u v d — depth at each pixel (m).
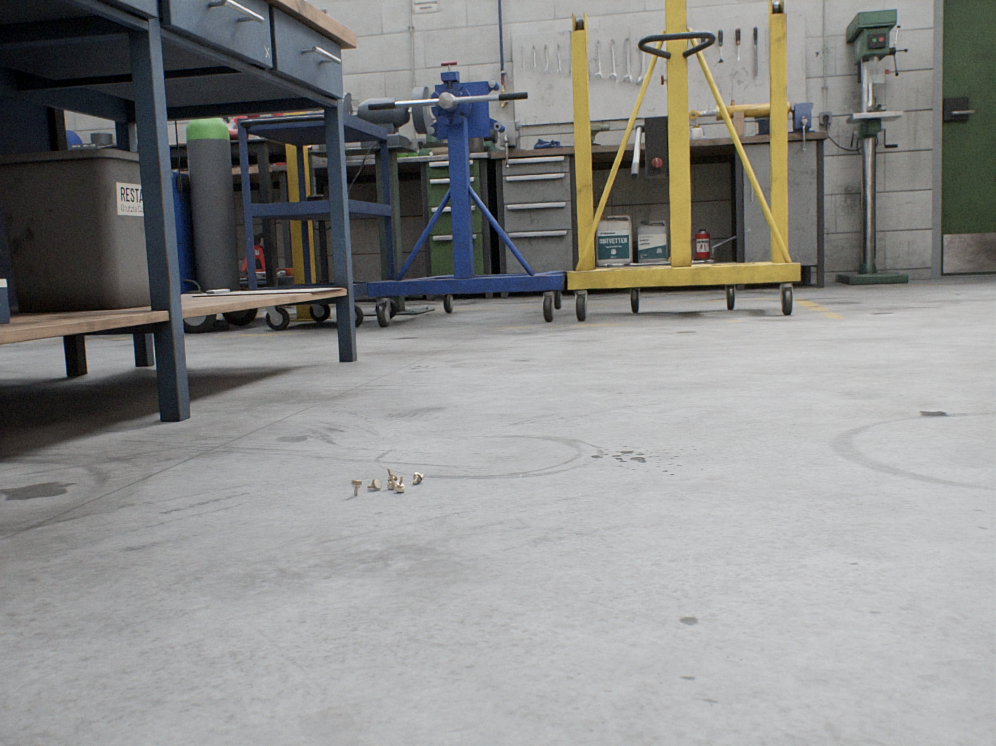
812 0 6.345
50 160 1.858
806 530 0.947
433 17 6.800
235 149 4.622
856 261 6.485
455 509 1.082
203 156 4.176
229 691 0.643
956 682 0.611
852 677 0.624
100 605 0.819
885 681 0.617
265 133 4.091
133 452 1.502
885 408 1.607
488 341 3.175
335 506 1.118
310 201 3.977
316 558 0.924
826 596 0.769
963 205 6.474
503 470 1.267
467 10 6.752
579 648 0.688
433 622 0.749
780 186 4.054
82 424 1.801
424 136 6.911
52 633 0.760
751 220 5.876
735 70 6.462
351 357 2.708
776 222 4.078
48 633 0.761
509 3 6.695
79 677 0.675
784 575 0.821
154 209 1.742
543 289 3.917
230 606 0.804
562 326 3.682
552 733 0.568
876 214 6.429
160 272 1.755
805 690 0.609
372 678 0.654
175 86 2.390
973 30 6.339
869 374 2.019
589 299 5.648
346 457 1.394
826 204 6.477
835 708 0.584
